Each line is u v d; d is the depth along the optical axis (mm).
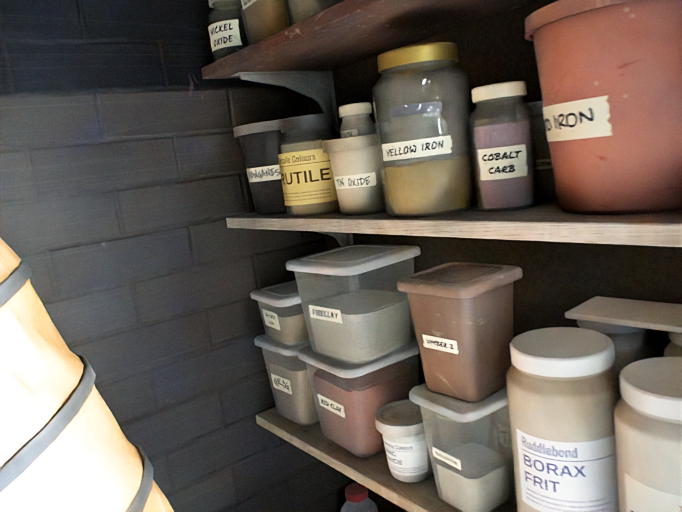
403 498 762
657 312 612
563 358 553
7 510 506
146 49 946
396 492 775
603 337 594
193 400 1027
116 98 922
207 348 1038
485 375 666
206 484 1051
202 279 1025
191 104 996
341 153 750
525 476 597
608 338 590
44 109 862
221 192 1038
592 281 736
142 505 601
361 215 759
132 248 949
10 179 840
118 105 924
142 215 956
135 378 964
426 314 682
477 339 649
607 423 558
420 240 966
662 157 468
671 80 452
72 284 898
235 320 1068
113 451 619
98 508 564
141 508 597
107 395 938
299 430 990
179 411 1013
